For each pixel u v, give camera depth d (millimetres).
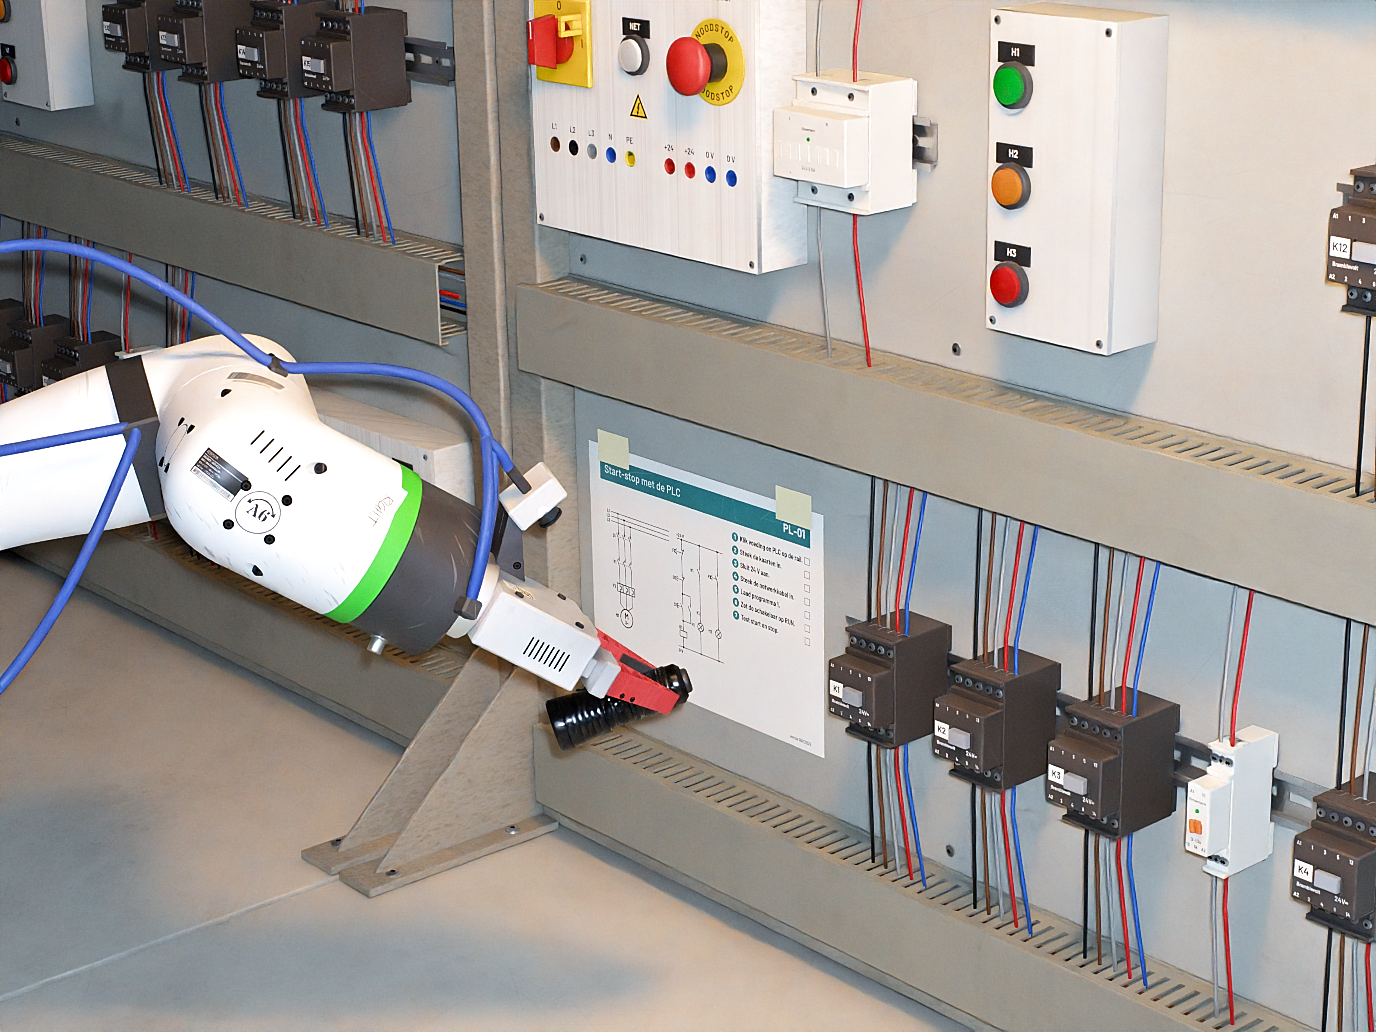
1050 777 1669
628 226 1923
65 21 2558
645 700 1668
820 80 1730
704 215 1856
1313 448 1554
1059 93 1581
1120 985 1716
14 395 2736
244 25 2320
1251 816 1617
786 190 1826
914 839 1903
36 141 2707
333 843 2158
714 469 1985
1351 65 1476
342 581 1568
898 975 1865
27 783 2312
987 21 1677
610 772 2080
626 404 2051
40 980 1964
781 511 1935
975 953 1797
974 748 1717
